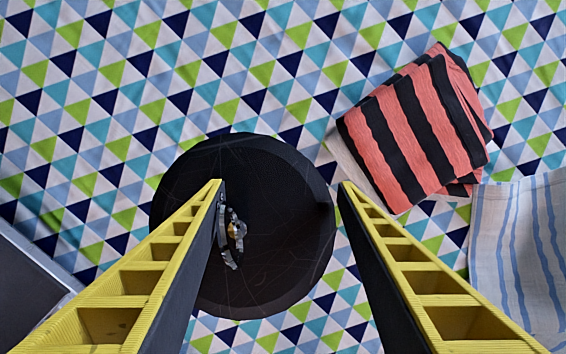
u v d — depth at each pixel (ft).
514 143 1.079
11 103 0.994
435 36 1.019
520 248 1.109
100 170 1.034
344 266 1.114
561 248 1.030
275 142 0.377
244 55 1.003
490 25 1.022
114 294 0.188
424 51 1.024
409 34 1.015
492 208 1.057
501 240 1.106
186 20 0.982
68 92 0.997
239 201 0.367
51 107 1.001
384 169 0.980
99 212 1.052
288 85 1.021
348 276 1.120
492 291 1.083
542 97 1.061
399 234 0.247
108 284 0.182
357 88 1.032
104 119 1.012
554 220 1.075
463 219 1.109
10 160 1.018
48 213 1.046
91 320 0.165
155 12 0.975
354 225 0.279
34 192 1.035
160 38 0.986
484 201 1.062
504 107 1.060
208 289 0.368
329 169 1.065
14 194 1.033
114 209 1.053
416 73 0.934
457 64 1.007
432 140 0.974
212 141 0.379
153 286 0.198
